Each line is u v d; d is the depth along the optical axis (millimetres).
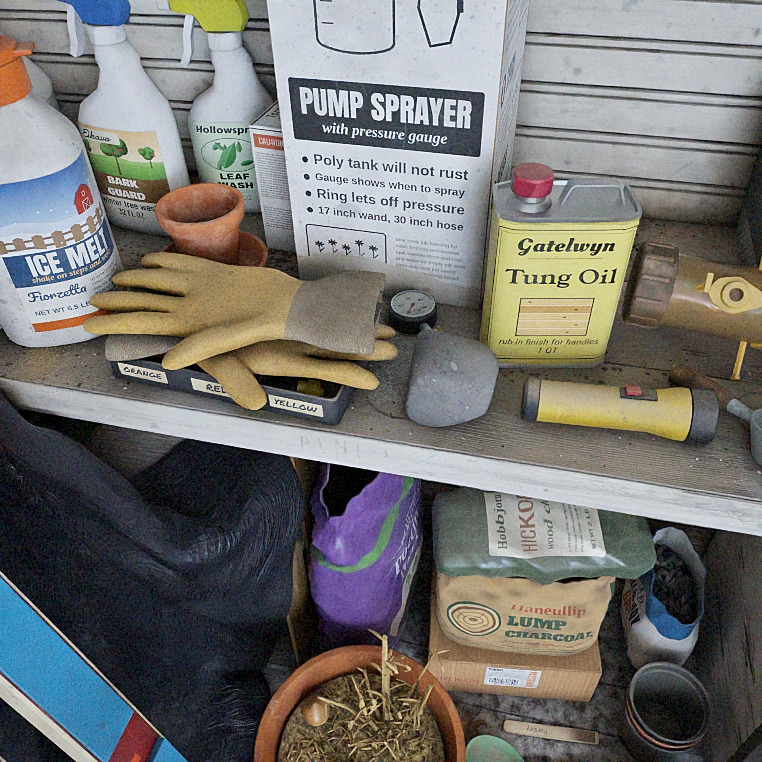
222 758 1080
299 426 620
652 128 790
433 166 640
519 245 576
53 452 701
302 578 1107
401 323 697
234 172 848
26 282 646
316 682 974
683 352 677
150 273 657
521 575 936
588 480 574
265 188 775
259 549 914
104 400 656
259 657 1132
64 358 693
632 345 687
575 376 656
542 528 934
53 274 647
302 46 598
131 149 777
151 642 1073
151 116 756
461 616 1035
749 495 551
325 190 688
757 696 914
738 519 563
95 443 961
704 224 854
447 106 599
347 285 639
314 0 570
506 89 630
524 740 1108
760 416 577
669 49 732
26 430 676
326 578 938
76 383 666
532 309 619
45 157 586
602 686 1168
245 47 837
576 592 967
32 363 688
